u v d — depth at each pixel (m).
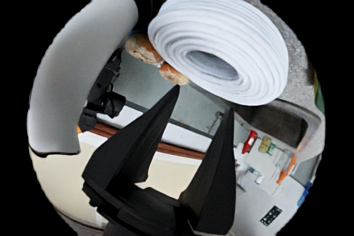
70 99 0.072
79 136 0.375
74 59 0.053
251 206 1.371
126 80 0.385
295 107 0.123
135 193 0.068
